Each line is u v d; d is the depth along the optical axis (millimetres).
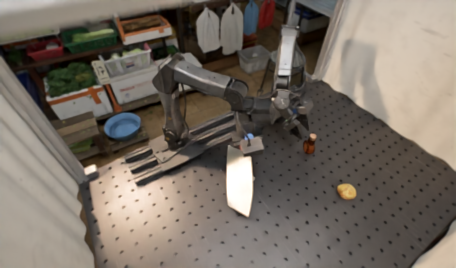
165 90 799
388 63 1158
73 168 938
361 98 1348
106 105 2136
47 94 1905
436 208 958
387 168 1084
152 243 841
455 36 913
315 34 3498
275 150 1139
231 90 711
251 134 793
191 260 808
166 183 1004
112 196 959
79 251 716
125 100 2285
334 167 1081
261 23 2591
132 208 927
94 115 2143
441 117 1059
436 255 726
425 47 1012
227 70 2996
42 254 530
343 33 1303
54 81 1877
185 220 900
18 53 1777
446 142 1076
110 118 2148
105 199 949
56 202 713
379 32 1146
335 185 1018
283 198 971
